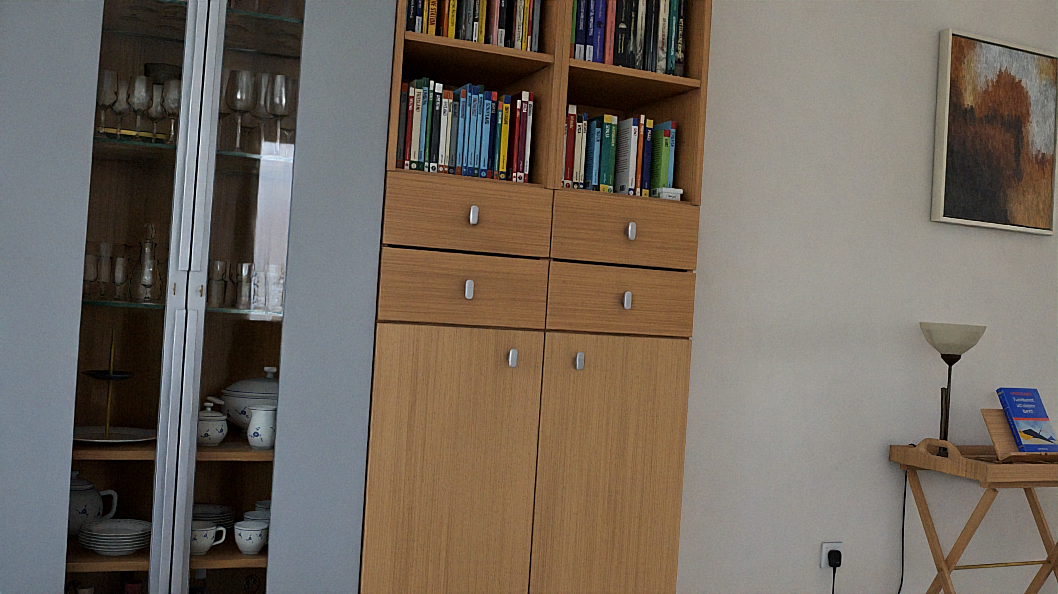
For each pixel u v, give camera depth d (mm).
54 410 2065
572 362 2500
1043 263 3701
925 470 3495
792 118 3263
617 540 2554
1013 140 3580
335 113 2279
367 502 2309
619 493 2554
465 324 2395
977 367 3581
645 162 2647
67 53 2065
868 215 3385
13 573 2037
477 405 2407
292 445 2251
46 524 2061
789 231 3263
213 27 2148
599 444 2531
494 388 2423
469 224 2394
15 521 2038
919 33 3463
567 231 2491
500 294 2426
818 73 3301
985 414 3312
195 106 2136
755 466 3224
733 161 3179
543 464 2474
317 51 2261
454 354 2384
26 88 2037
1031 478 3088
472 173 2447
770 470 3247
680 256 2613
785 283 3260
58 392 2067
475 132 2449
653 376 2587
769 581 3251
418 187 2346
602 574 2539
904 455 3340
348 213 2293
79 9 2073
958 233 3539
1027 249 3668
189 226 2135
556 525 2489
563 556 2497
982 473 3040
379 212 2320
